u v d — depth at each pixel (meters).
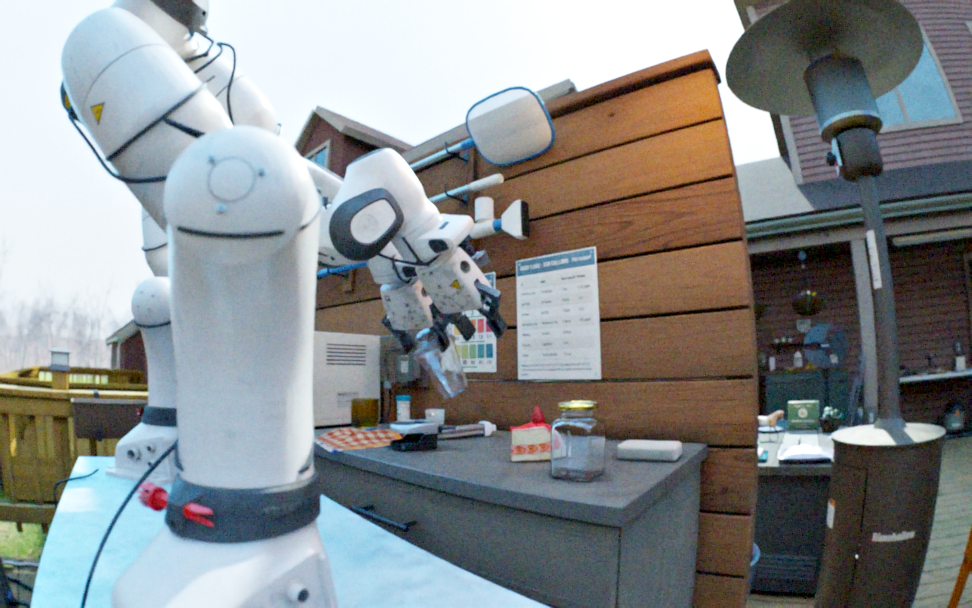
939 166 3.436
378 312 1.621
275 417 0.297
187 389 0.281
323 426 1.328
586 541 0.542
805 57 1.286
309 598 0.283
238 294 0.263
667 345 0.950
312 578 0.290
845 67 1.078
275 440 0.296
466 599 0.384
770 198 4.619
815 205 3.798
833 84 1.111
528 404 1.169
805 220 3.679
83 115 0.277
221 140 0.239
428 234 0.663
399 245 0.682
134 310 0.679
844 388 4.195
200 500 0.260
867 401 3.258
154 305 0.682
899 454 0.874
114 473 0.662
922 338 3.873
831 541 1.027
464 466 0.761
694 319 0.916
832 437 1.126
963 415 3.164
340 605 0.359
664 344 0.955
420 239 0.663
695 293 0.919
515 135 1.181
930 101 3.546
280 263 0.269
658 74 0.989
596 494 0.564
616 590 0.524
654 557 0.625
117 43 0.269
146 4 0.329
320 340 1.339
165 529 0.263
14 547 1.717
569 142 1.163
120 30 0.273
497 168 1.319
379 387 1.493
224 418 0.277
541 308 1.171
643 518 0.592
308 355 0.331
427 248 0.669
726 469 0.832
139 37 0.283
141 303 0.676
